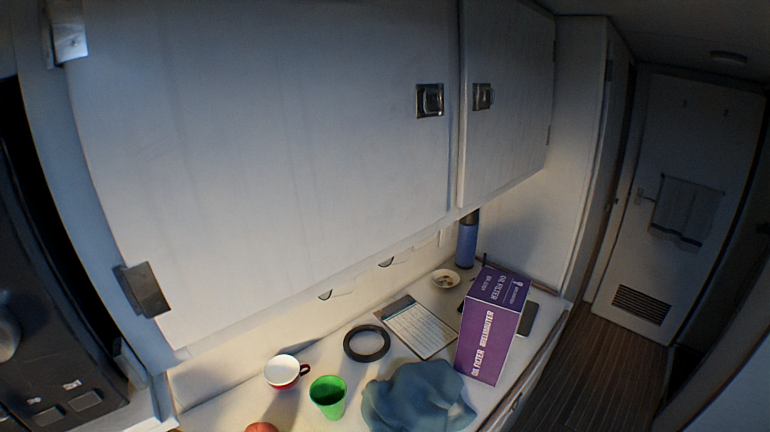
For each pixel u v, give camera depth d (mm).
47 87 143
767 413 413
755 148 823
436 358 769
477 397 643
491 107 518
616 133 933
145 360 256
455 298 987
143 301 231
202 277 268
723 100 901
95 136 172
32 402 134
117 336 249
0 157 113
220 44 215
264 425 535
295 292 351
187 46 198
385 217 416
